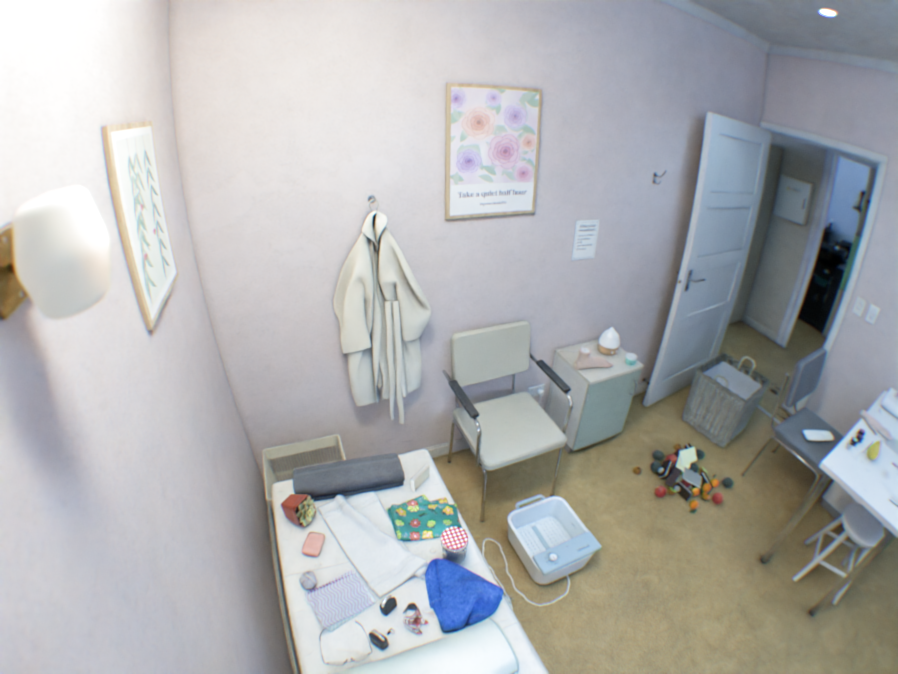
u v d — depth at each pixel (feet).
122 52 2.294
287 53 4.251
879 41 3.568
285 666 4.046
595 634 5.068
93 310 2.004
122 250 2.547
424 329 6.898
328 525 4.540
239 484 5.122
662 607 5.304
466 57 5.050
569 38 5.348
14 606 0.752
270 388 6.342
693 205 7.893
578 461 8.230
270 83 4.361
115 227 2.427
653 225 7.711
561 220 6.872
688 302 8.526
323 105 4.745
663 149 6.939
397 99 5.041
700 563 5.896
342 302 6.094
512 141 5.837
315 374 6.534
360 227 5.716
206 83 4.045
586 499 7.374
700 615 5.051
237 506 4.672
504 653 3.085
